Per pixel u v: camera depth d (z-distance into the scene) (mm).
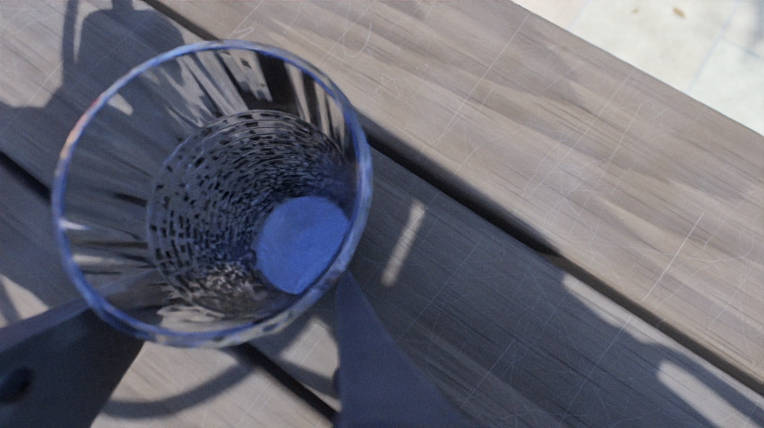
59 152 192
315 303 173
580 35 1224
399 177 186
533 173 185
